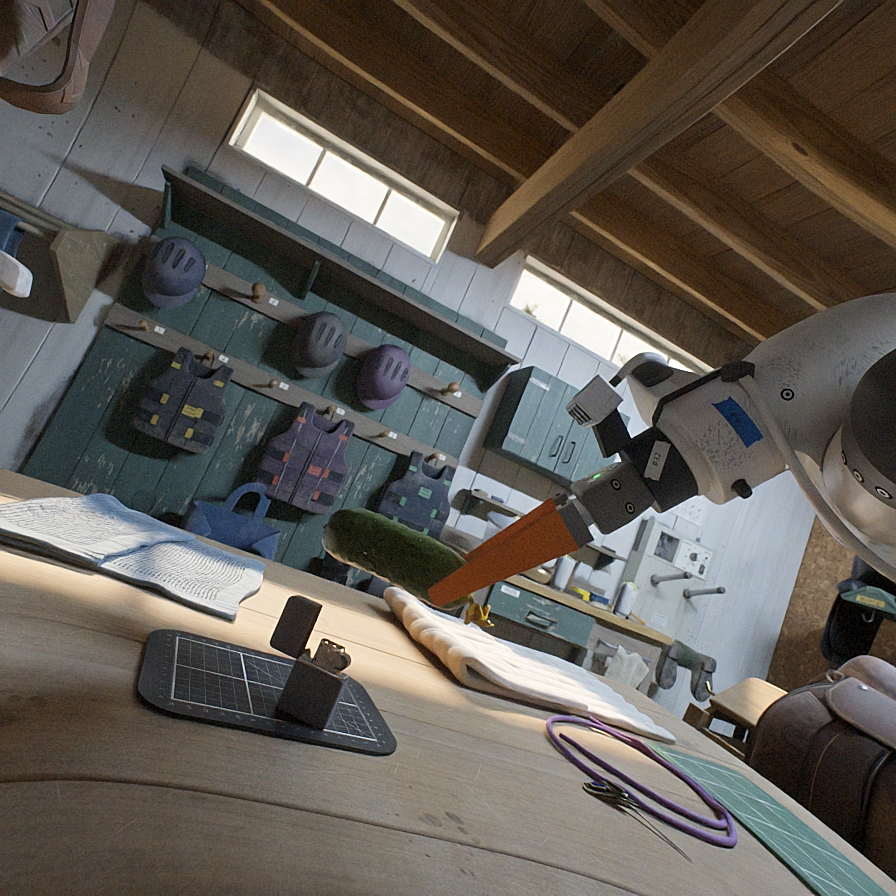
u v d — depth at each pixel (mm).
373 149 2493
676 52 1432
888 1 1528
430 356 2554
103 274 2131
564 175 1857
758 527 3245
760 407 351
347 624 671
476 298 2654
